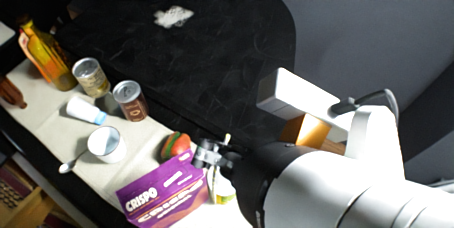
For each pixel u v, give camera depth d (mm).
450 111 849
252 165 180
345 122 197
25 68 907
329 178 126
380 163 159
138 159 707
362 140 159
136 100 696
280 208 138
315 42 1366
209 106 833
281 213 136
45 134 753
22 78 880
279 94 171
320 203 118
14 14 1085
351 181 118
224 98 850
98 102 816
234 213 629
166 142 672
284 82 177
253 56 953
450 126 807
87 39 1019
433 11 908
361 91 1426
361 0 1060
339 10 1155
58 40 970
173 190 453
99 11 1120
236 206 638
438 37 965
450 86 926
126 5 1138
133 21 1074
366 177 118
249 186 172
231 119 805
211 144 221
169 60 946
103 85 805
